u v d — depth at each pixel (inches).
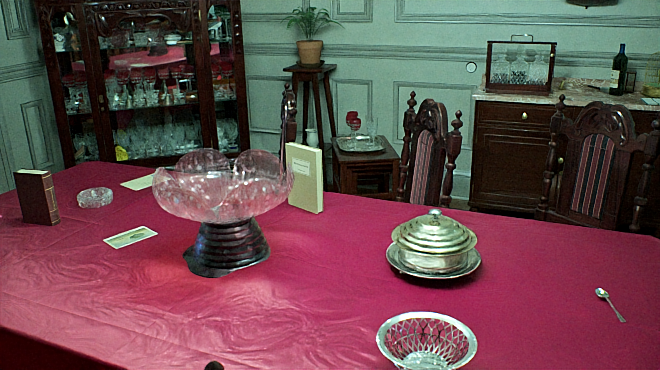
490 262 59.86
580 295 53.11
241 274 57.06
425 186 87.32
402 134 159.85
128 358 45.51
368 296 53.95
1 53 131.02
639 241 63.52
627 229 137.30
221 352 46.15
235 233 58.53
